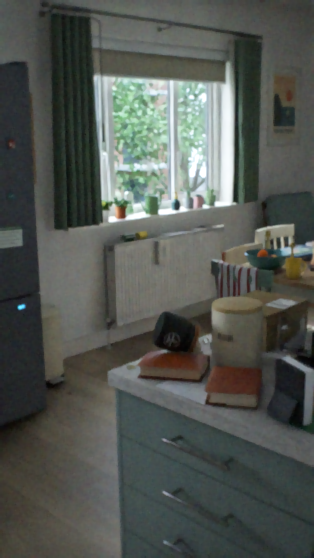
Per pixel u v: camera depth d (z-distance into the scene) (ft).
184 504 4.929
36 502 8.742
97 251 14.646
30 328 10.876
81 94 13.033
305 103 19.853
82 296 14.524
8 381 10.708
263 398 4.835
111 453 10.075
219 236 17.059
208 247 16.798
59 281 13.990
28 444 10.397
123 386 5.328
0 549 7.736
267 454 4.431
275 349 5.906
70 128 12.919
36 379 11.126
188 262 16.321
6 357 10.610
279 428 4.343
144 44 14.894
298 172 20.127
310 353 5.557
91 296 14.717
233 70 16.579
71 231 14.023
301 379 4.247
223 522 4.668
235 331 5.319
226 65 17.376
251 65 16.753
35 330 10.957
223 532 4.880
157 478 5.335
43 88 12.952
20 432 10.820
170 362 5.306
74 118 13.022
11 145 10.036
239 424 4.473
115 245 14.439
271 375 5.285
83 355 14.531
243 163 17.057
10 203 10.230
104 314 15.090
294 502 4.331
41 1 12.601
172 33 15.312
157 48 15.208
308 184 20.651
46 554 7.639
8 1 12.084
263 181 18.852
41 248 13.517
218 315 5.374
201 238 16.569
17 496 8.892
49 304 13.081
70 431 10.839
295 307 6.127
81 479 9.322
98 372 13.492
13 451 10.170
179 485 5.151
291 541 4.408
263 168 18.758
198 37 15.978
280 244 17.863
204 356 5.430
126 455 5.584
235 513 4.752
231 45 16.483
